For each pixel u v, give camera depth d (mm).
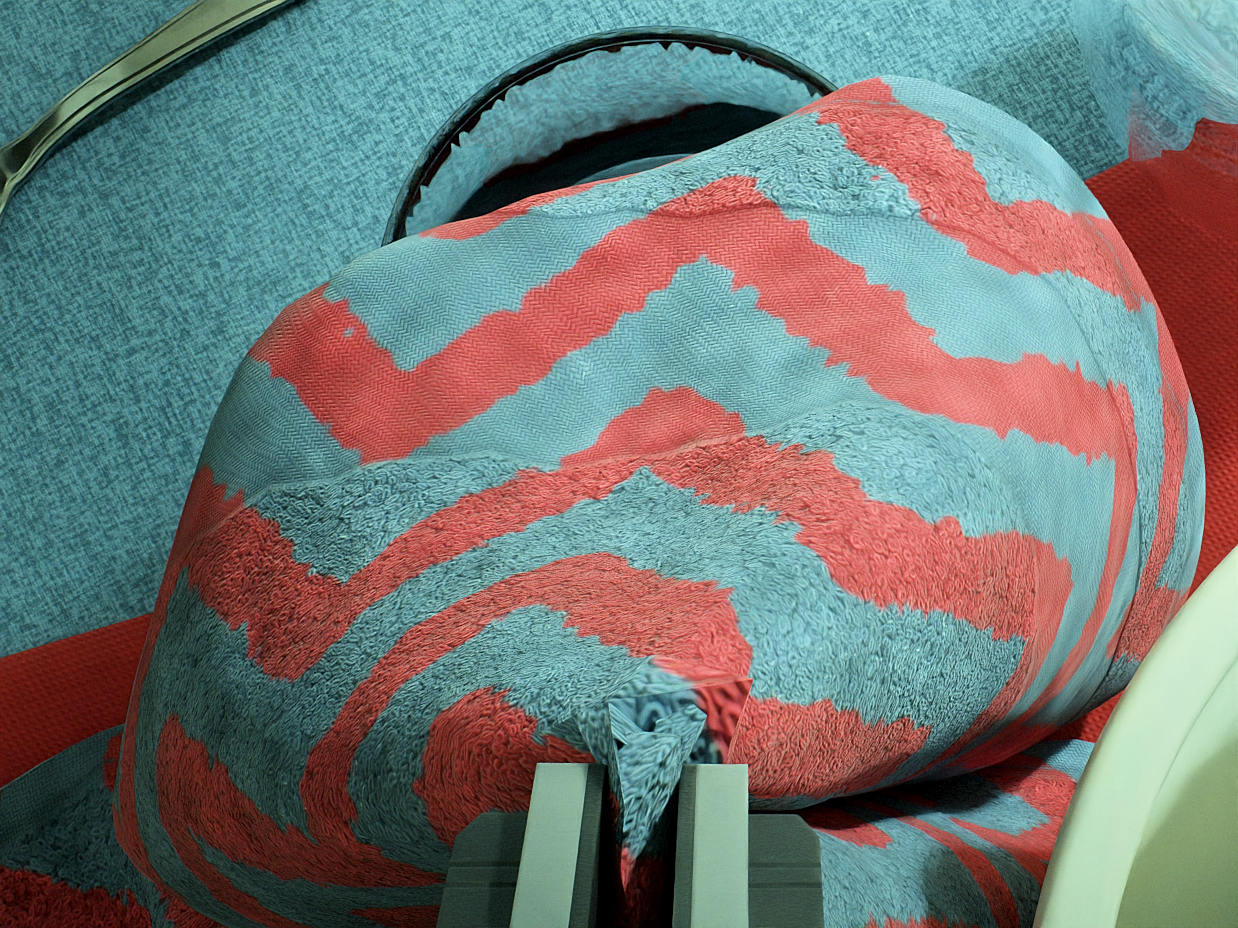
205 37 504
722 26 519
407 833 310
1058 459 375
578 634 310
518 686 297
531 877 255
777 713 303
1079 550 382
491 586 336
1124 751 336
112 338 494
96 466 488
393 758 310
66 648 478
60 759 464
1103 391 399
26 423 489
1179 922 340
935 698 344
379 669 328
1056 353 385
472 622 327
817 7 521
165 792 369
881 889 343
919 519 337
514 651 312
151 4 512
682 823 268
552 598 326
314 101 509
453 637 325
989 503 351
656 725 282
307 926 377
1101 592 399
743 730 297
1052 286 394
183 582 382
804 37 520
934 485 343
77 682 476
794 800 321
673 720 282
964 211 393
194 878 380
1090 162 517
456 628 327
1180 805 343
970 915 372
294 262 501
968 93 519
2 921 454
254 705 348
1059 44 523
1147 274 510
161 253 499
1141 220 512
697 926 248
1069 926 331
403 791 308
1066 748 478
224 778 349
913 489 340
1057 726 440
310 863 336
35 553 483
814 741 313
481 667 312
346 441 376
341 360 385
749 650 301
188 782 359
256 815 342
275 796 333
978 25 523
